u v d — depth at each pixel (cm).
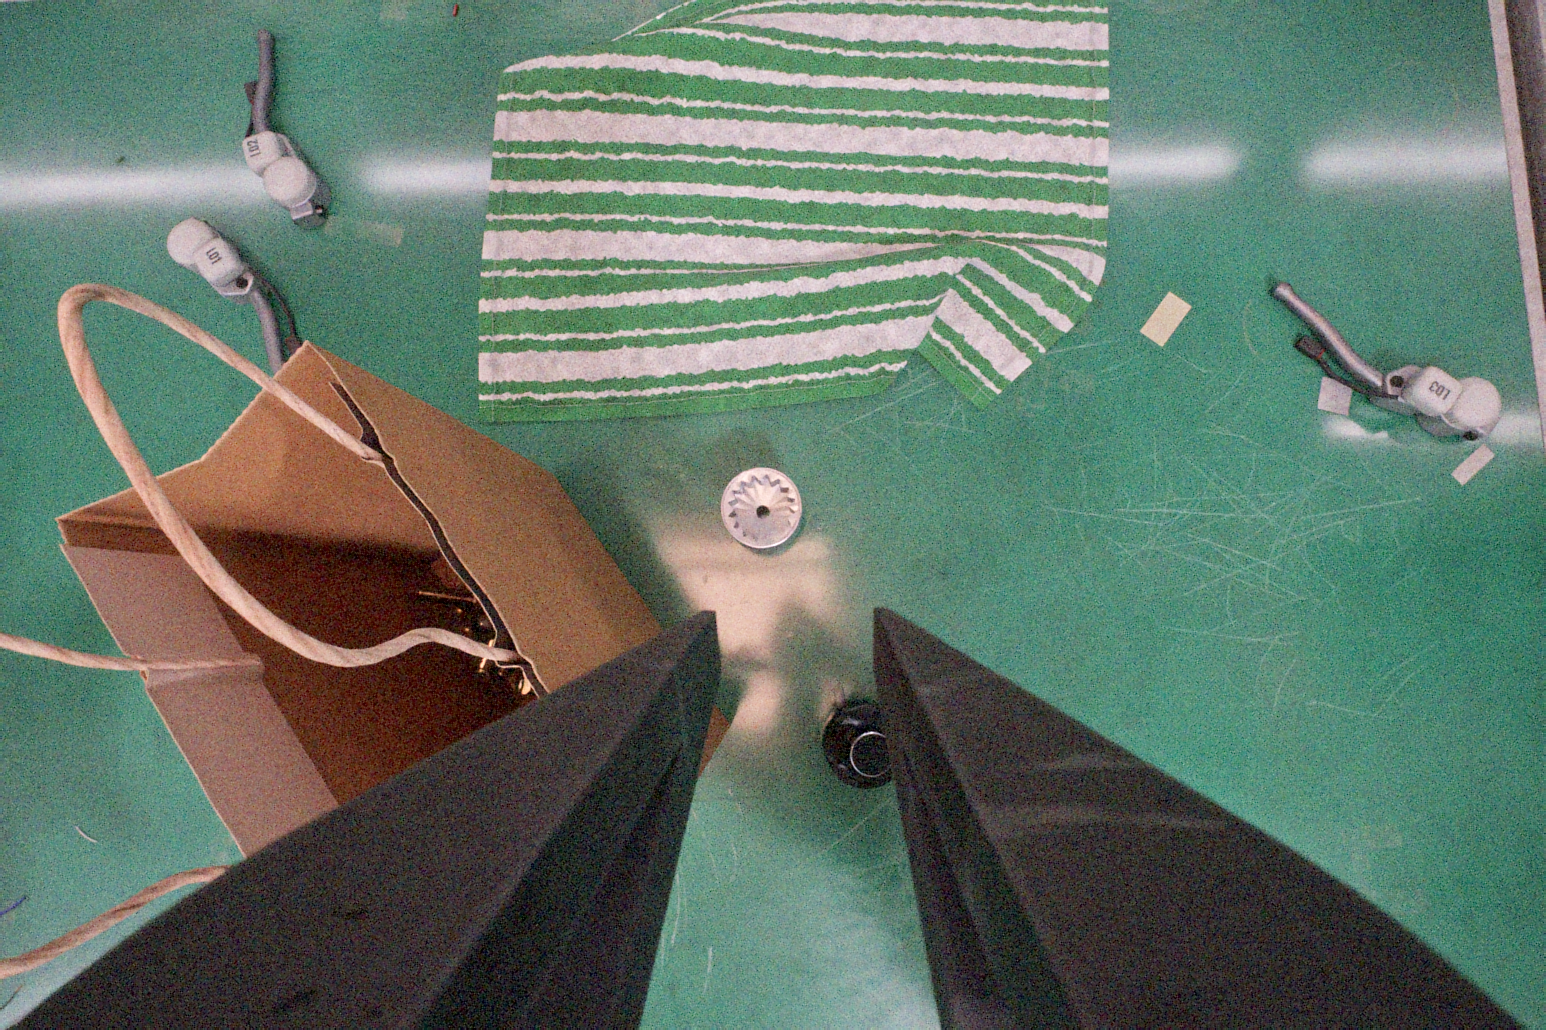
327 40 59.7
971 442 54.3
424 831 5.5
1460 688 51.3
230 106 59.3
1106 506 53.5
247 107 59.2
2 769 53.7
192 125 59.2
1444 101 56.2
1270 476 53.3
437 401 55.9
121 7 60.7
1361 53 56.9
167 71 59.8
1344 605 52.1
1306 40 57.1
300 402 23.8
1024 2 57.7
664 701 8.1
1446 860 50.0
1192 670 52.0
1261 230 55.5
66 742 53.8
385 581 46.7
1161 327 54.8
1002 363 54.4
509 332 55.9
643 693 7.8
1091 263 54.3
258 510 33.2
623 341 55.4
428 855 5.3
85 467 56.2
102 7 60.7
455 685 46.1
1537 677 51.2
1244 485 53.3
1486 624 51.7
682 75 56.5
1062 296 53.9
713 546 54.0
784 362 55.0
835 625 53.1
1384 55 56.8
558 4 59.4
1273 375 54.2
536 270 56.4
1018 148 56.4
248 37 60.0
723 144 57.1
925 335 54.9
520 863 5.2
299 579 38.6
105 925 19.2
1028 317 54.7
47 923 52.4
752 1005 50.3
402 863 5.2
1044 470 53.9
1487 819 50.2
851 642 52.9
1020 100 56.8
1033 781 5.9
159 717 53.8
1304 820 50.6
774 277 53.6
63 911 52.4
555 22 59.3
